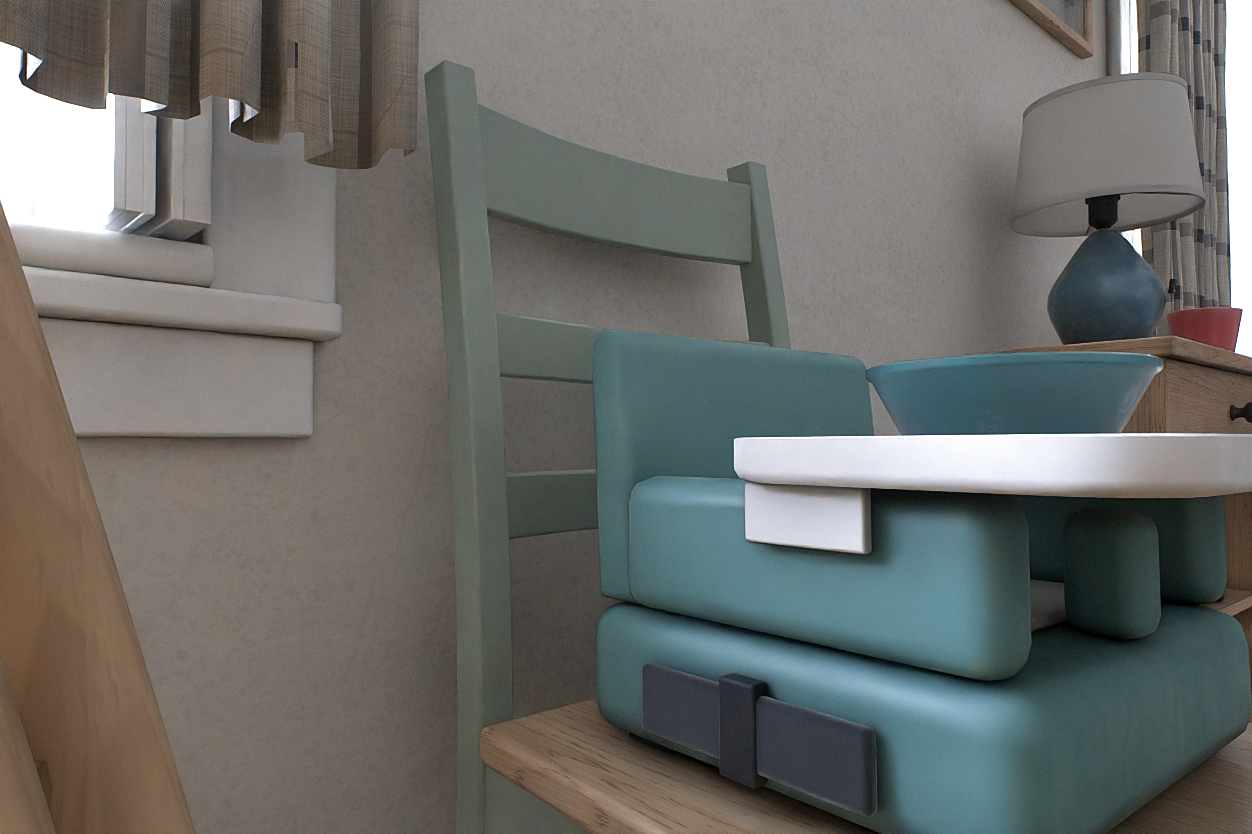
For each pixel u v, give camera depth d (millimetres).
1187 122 1199
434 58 691
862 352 1113
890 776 367
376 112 527
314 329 584
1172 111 1184
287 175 590
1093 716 362
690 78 901
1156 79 1186
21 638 112
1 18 375
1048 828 332
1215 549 510
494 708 571
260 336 576
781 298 835
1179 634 457
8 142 733
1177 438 282
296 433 590
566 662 764
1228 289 1893
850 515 374
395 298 661
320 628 613
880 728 372
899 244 1185
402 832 652
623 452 527
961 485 321
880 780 371
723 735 426
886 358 1153
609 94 821
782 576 414
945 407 379
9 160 733
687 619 484
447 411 689
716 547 449
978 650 340
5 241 122
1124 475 283
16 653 112
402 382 662
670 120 878
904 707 365
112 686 119
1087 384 356
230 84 443
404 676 656
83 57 434
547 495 636
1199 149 1790
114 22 410
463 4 712
